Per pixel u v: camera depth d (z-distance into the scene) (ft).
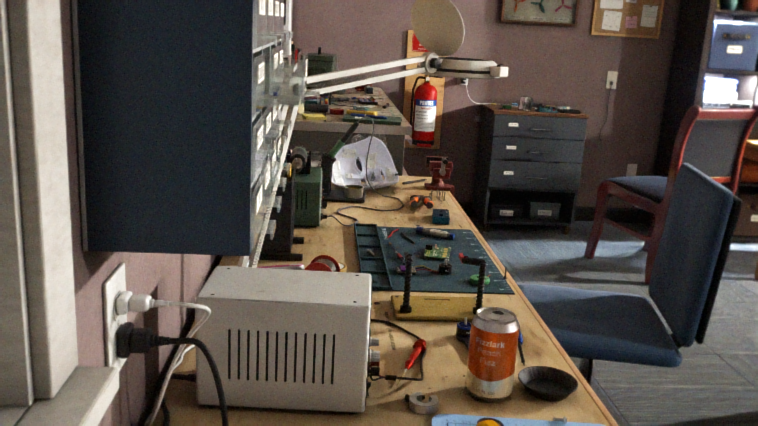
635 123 16.122
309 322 2.988
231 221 2.200
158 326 3.305
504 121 14.516
